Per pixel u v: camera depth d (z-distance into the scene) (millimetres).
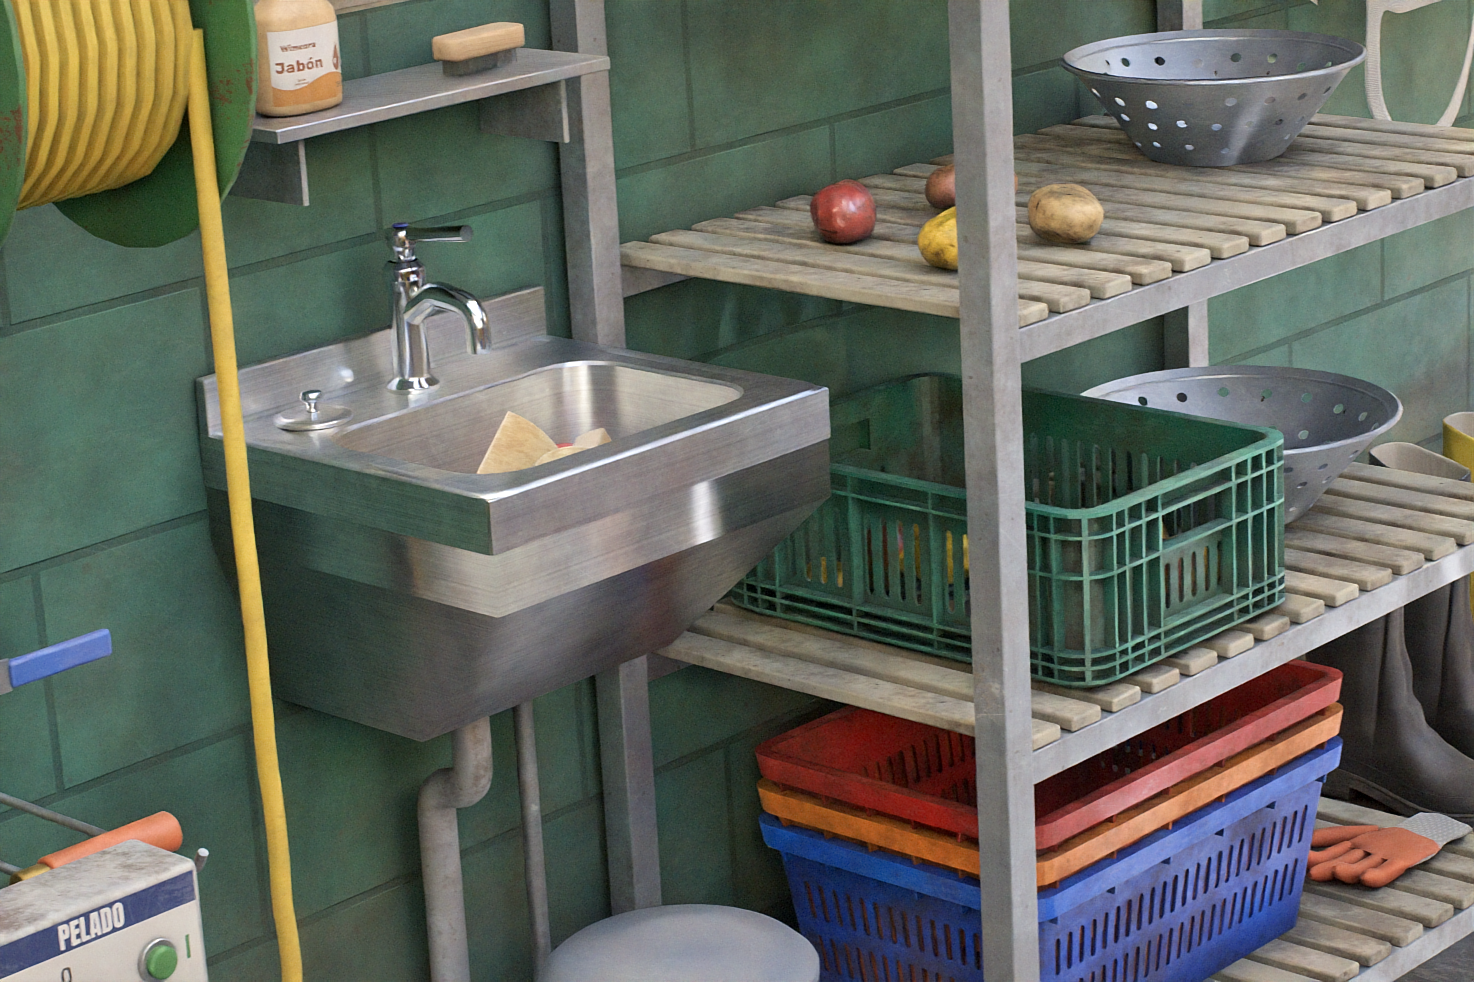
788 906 3643
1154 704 3176
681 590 3013
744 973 3042
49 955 2226
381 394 3059
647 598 2971
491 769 3140
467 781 3131
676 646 3333
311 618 2954
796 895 3447
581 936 3141
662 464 2869
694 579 3007
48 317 2837
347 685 2975
